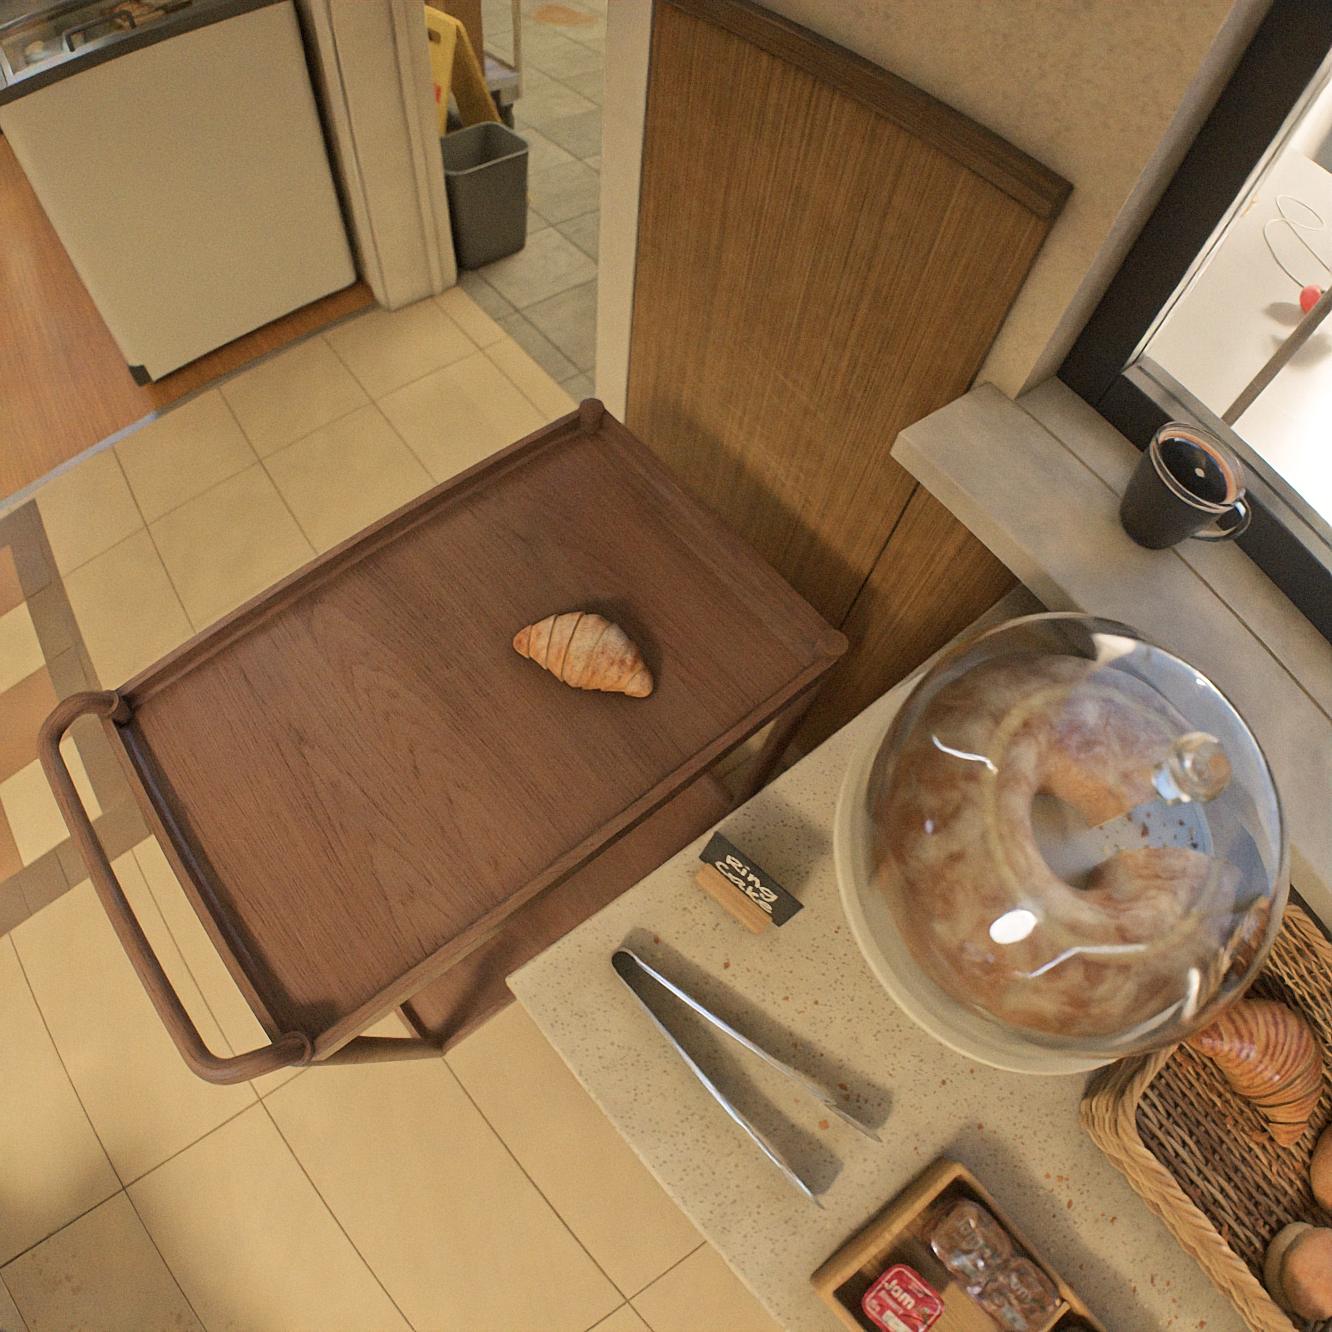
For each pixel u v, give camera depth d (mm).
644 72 746
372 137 1533
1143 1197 460
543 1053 1247
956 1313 426
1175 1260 446
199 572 1589
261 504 1677
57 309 1950
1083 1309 407
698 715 762
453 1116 1187
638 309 1041
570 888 1251
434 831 692
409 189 1707
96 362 1854
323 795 697
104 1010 1188
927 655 957
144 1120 1118
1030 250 544
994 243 566
